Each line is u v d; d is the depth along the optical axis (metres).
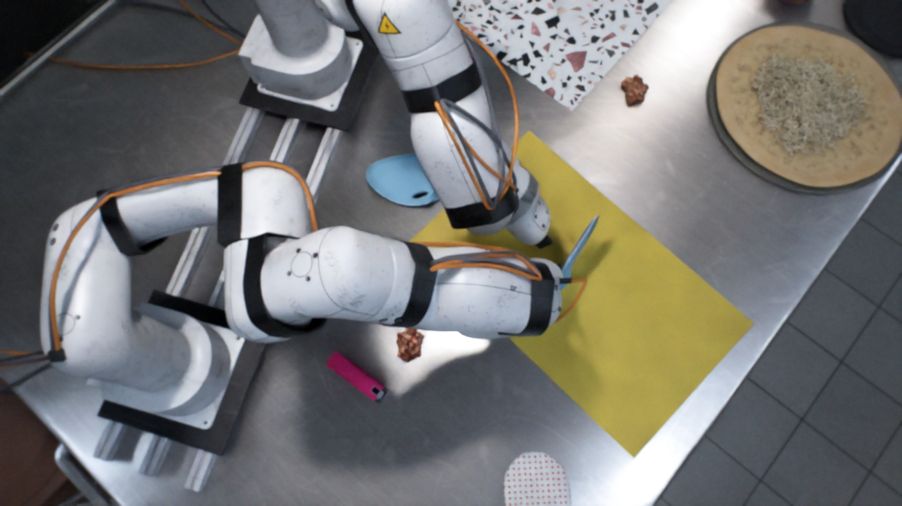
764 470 1.724
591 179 0.996
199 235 0.959
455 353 0.916
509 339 0.921
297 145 1.025
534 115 1.033
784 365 1.809
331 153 1.000
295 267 0.549
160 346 0.732
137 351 0.683
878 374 1.796
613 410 0.885
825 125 1.001
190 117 1.044
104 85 1.066
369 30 0.620
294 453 0.878
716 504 1.700
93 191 1.007
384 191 0.985
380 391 0.878
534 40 1.076
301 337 0.928
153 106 1.052
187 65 1.071
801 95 1.016
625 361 0.906
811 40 1.055
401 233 0.975
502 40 1.077
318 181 0.982
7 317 0.946
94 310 0.635
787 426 1.757
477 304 0.608
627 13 1.089
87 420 0.898
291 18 0.868
